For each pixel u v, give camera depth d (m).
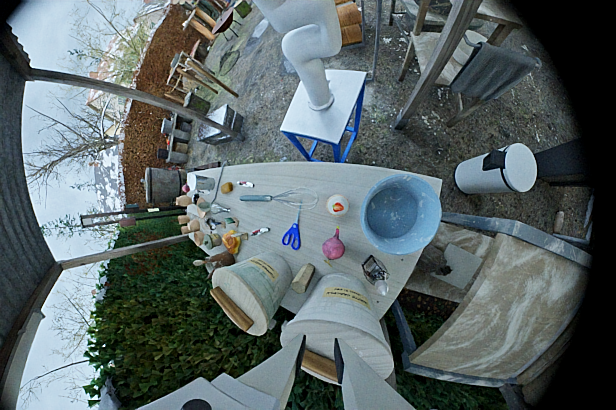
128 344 0.262
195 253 1.170
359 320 0.161
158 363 0.248
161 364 0.252
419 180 0.154
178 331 0.426
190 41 1.497
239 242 0.629
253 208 0.550
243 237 0.608
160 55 1.247
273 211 0.488
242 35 1.127
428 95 0.316
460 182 0.318
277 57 0.941
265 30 0.875
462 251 0.286
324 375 0.135
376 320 0.169
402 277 0.240
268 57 1.005
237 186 0.594
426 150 0.464
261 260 0.424
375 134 0.674
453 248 0.330
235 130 1.402
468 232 0.263
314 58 0.186
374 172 0.265
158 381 0.194
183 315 0.553
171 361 0.290
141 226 1.547
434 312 0.456
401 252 0.194
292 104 0.462
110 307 0.361
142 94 0.457
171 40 1.224
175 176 1.518
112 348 0.209
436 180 0.163
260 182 0.505
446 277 0.350
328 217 0.366
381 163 0.700
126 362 0.189
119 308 0.401
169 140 2.188
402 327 0.298
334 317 0.176
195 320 0.513
